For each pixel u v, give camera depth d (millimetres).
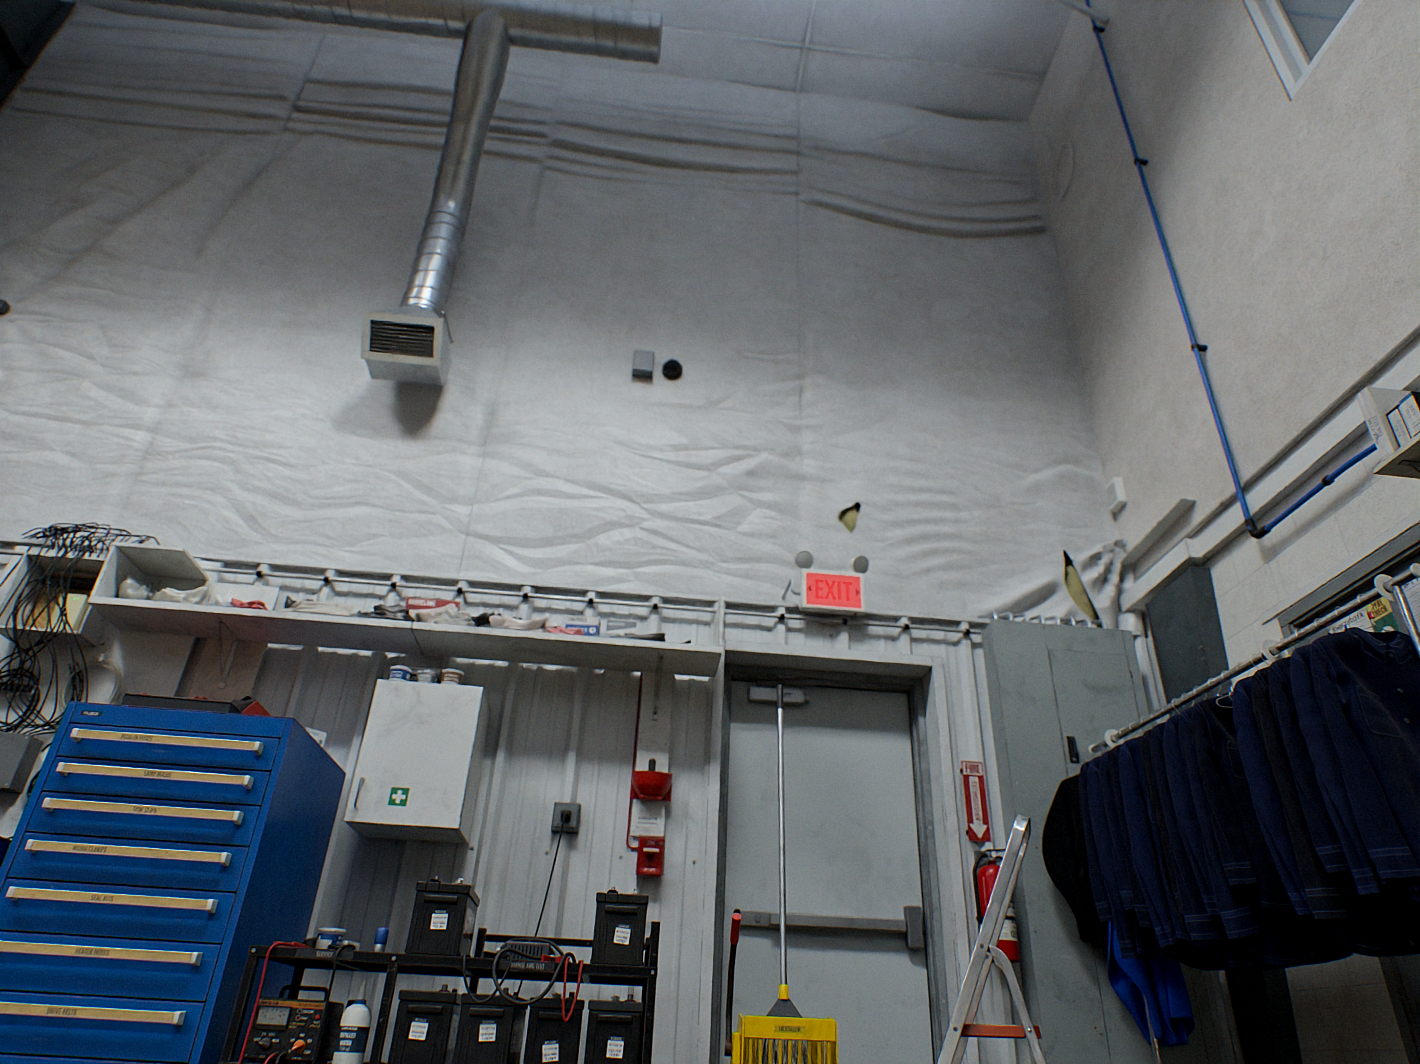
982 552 4839
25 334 4904
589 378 5175
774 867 3936
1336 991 3234
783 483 4938
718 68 6633
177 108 5933
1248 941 2697
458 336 5239
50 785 2891
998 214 6287
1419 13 3213
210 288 5197
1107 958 3562
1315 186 3684
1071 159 5991
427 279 4941
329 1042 2745
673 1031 3398
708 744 3956
